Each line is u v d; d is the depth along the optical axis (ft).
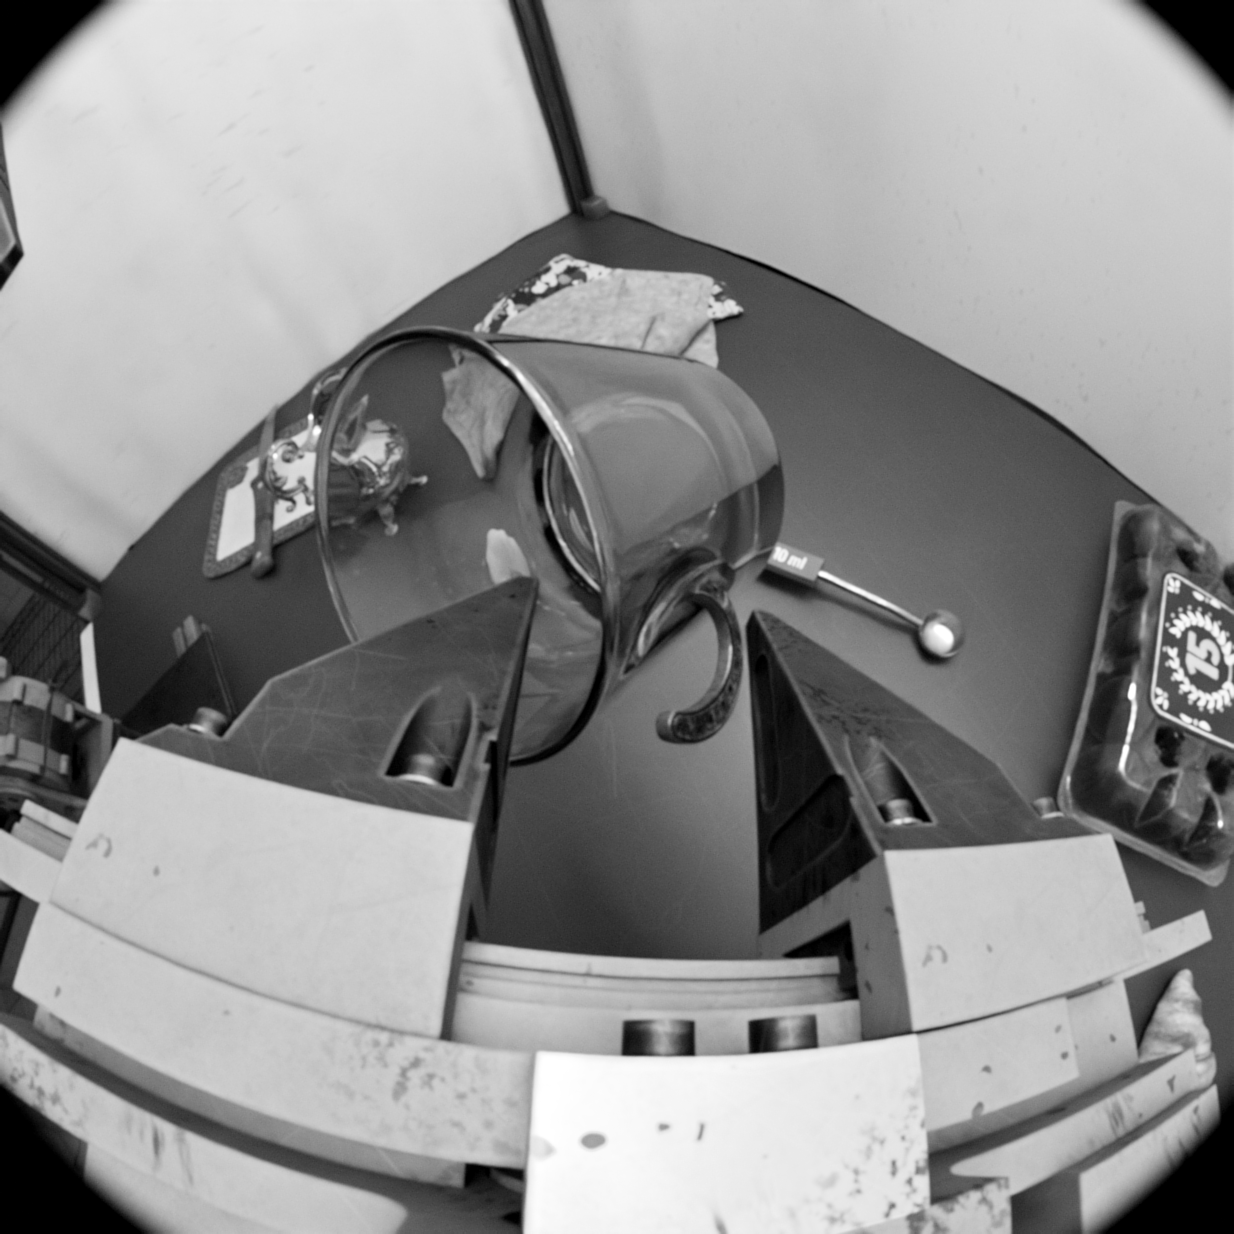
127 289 1.367
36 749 0.757
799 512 1.380
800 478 1.427
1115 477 1.240
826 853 0.222
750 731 1.162
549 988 0.175
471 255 2.261
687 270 1.965
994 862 0.180
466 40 1.512
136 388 1.613
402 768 0.203
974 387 1.468
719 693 0.357
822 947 0.210
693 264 1.980
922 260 1.356
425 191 1.915
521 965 0.180
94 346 1.388
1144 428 1.092
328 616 1.520
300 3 1.050
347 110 1.475
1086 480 1.256
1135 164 0.677
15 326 1.107
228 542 1.769
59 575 1.675
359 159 1.648
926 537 1.281
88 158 0.953
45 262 1.064
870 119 1.118
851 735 0.257
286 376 2.055
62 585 1.690
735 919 0.993
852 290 1.672
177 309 1.559
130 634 1.705
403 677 0.239
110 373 1.496
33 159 0.807
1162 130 0.563
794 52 1.098
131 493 1.836
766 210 1.700
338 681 0.226
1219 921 0.692
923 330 1.545
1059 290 1.082
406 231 1.997
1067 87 0.662
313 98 1.355
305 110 1.369
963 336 1.435
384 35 1.316
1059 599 1.135
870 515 1.338
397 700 0.223
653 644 0.309
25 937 2.285
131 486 1.821
